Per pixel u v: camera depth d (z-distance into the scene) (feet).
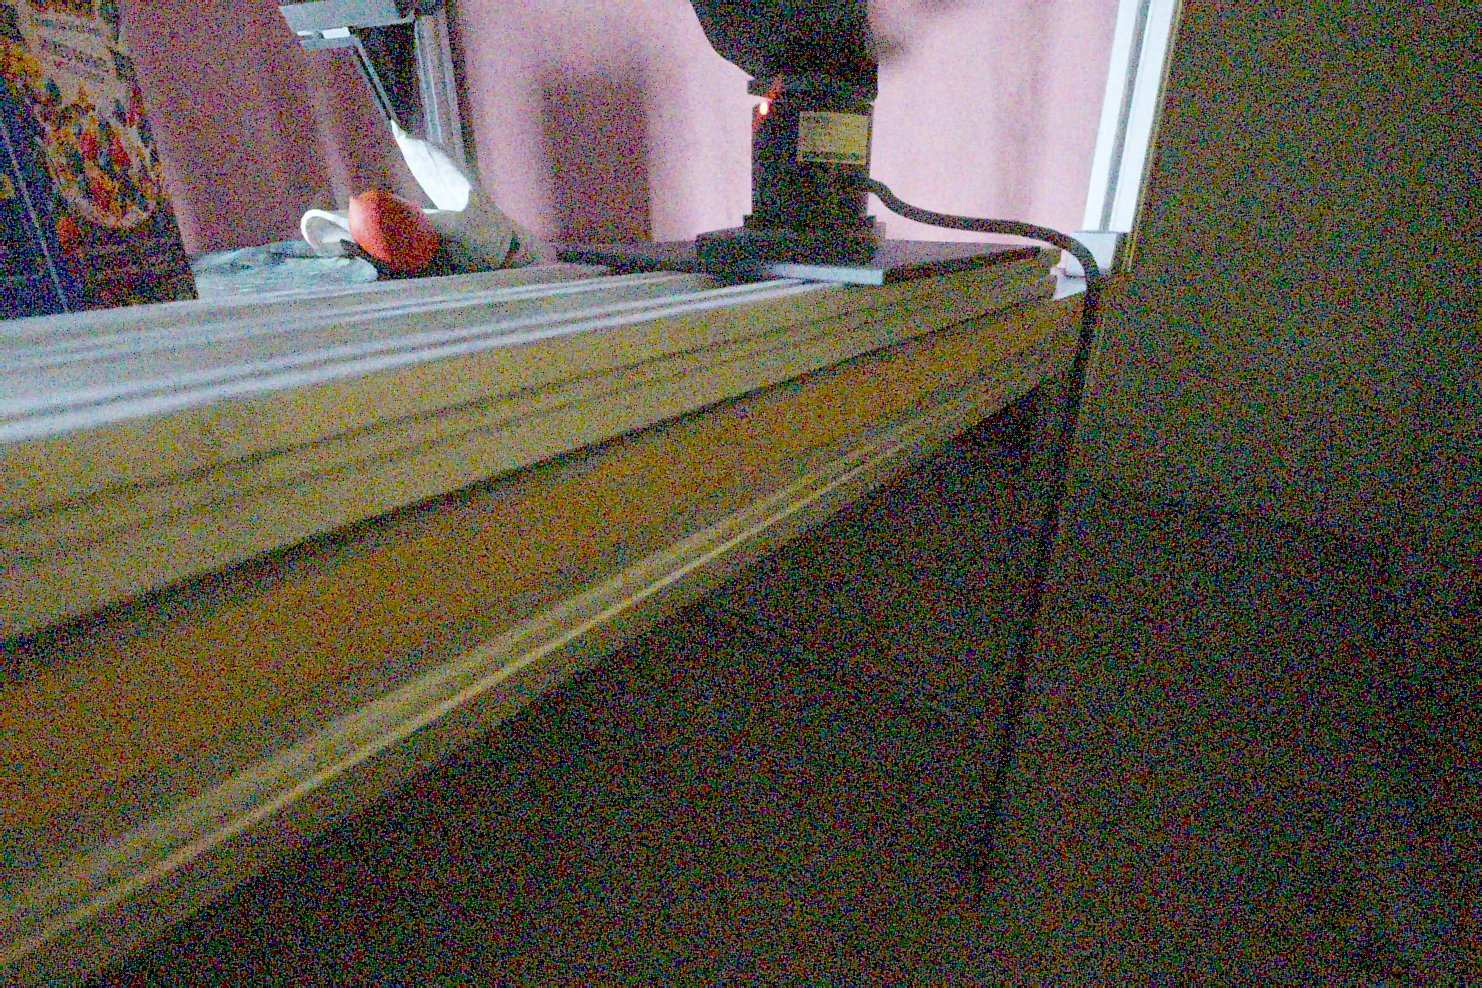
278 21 3.109
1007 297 1.344
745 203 2.851
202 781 0.414
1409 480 5.457
